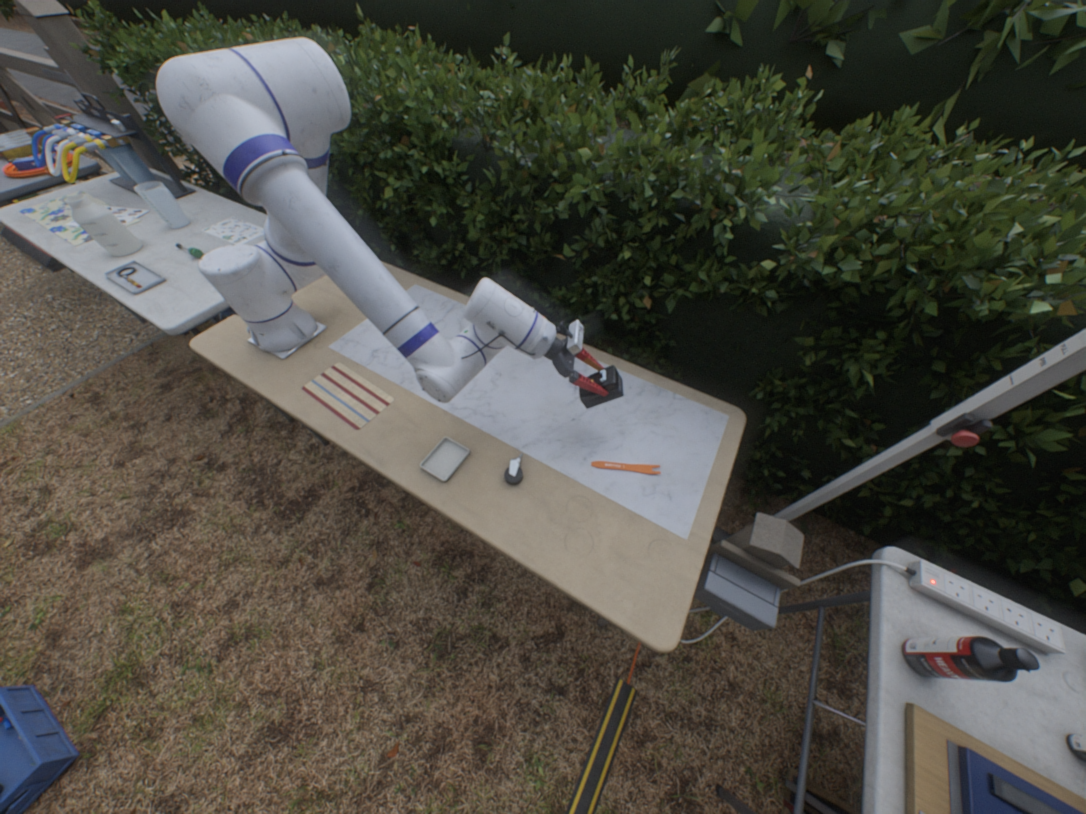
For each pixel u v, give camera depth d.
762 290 0.943
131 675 1.214
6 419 1.828
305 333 1.150
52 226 1.596
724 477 0.913
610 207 1.060
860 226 0.759
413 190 1.268
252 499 1.608
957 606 0.730
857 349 0.977
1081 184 0.783
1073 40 2.774
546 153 1.013
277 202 0.574
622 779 1.097
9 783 1.032
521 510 0.849
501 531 0.818
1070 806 0.534
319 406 1.019
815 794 1.035
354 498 1.625
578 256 1.243
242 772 1.081
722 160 0.827
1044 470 0.953
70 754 1.062
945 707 0.641
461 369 0.753
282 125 0.584
